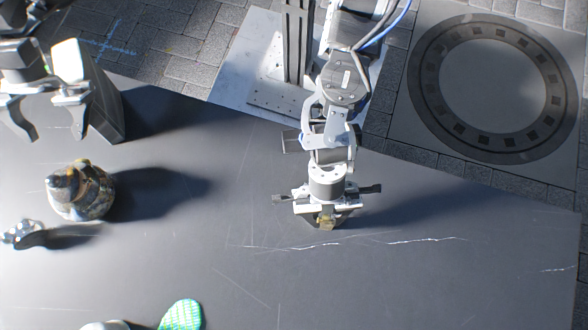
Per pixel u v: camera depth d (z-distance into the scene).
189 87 1.662
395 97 1.653
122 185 0.732
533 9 1.803
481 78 1.685
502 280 0.681
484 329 0.656
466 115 1.629
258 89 1.118
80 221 0.651
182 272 0.683
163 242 0.699
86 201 0.638
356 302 0.669
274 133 0.767
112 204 0.698
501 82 1.679
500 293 0.674
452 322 0.659
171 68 1.692
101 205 0.664
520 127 1.613
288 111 1.096
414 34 1.755
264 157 0.751
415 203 0.724
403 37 1.748
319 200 0.598
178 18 1.775
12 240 0.634
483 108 1.639
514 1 1.817
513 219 0.715
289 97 1.110
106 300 0.667
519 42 1.744
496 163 1.561
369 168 0.745
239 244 0.699
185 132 0.767
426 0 1.815
